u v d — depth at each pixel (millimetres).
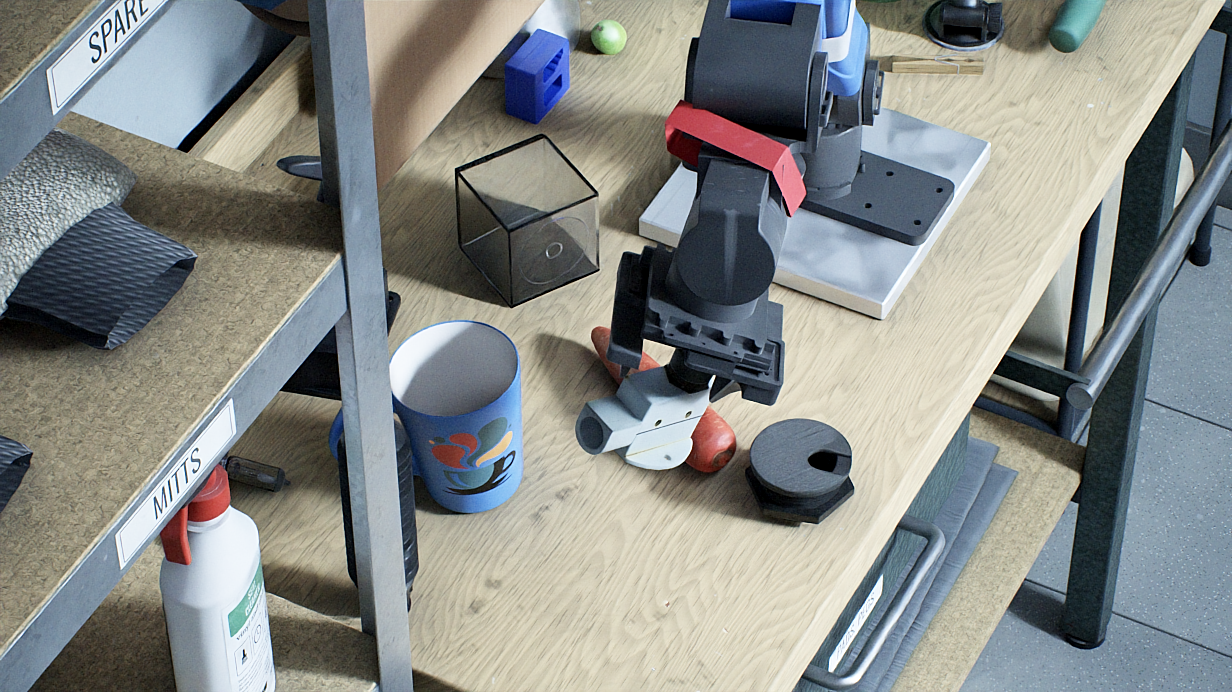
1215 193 2608
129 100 2397
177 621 1946
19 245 1767
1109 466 3147
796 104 1909
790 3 1940
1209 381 3601
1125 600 3379
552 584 2228
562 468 2304
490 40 2129
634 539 2256
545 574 2234
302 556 2248
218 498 1904
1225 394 3587
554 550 2250
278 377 1791
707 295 1912
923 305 2416
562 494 2286
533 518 2271
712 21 1926
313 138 2555
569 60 2618
